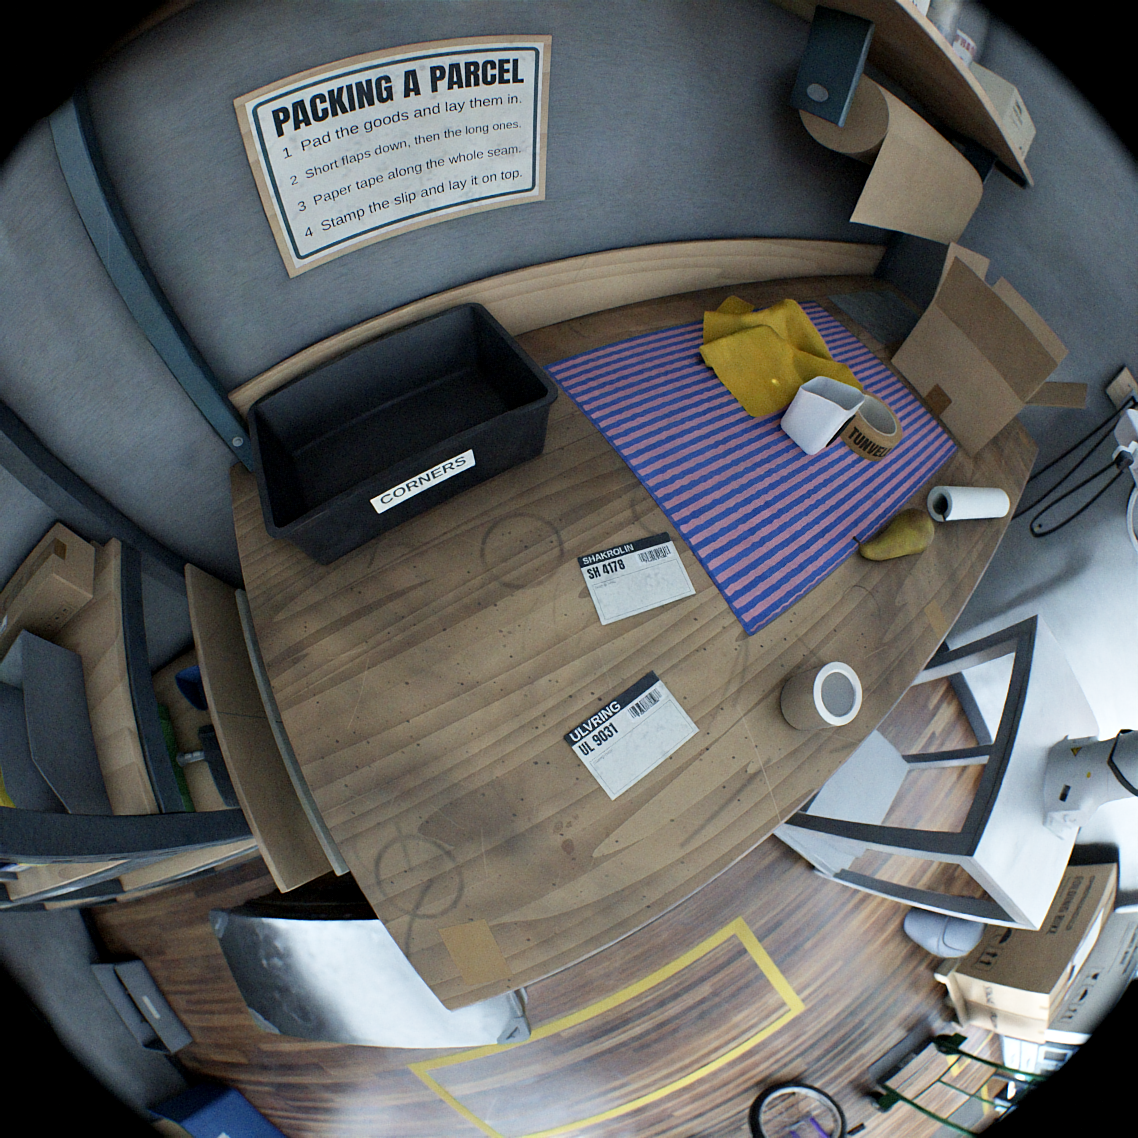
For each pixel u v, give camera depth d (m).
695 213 0.520
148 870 0.458
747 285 0.703
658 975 0.902
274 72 0.119
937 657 0.738
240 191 0.211
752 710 0.390
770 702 0.393
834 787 0.934
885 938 0.894
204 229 0.217
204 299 0.279
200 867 0.504
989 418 0.502
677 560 0.447
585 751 0.367
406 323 0.460
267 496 0.341
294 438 0.457
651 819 0.346
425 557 0.434
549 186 0.395
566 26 0.189
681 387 0.553
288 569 0.418
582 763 0.364
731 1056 0.728
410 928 0.287
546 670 0.396
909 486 0.523
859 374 0.620
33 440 0.190
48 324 0.137
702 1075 0.693
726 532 0.465
